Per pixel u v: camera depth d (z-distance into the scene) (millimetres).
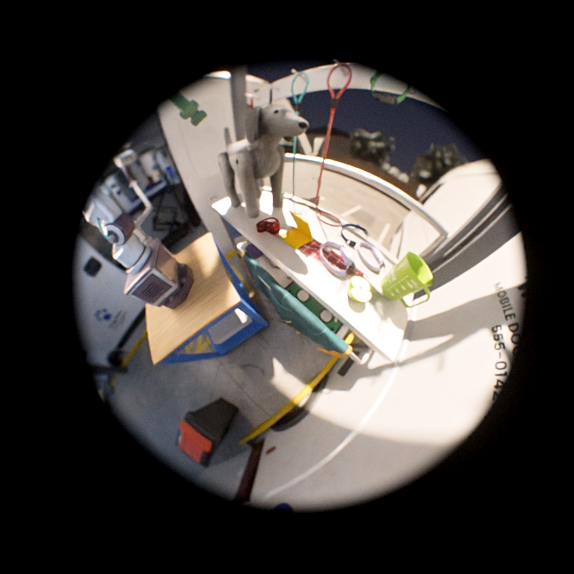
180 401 477
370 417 241
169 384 528
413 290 244
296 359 894
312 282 347
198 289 384
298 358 900
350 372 631
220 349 733
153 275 198
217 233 1186
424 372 214
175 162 341
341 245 405
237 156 231
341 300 327
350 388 491
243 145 208
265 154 250
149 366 526
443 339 221
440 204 649
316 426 365
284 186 1407
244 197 390
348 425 265
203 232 1582
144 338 645
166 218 1240
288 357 898
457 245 182
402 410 171
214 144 447
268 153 253
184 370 662
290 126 139
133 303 518
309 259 388
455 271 202
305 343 968
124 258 111
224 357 821
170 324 295
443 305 304
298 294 865
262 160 270
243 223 467
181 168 406
